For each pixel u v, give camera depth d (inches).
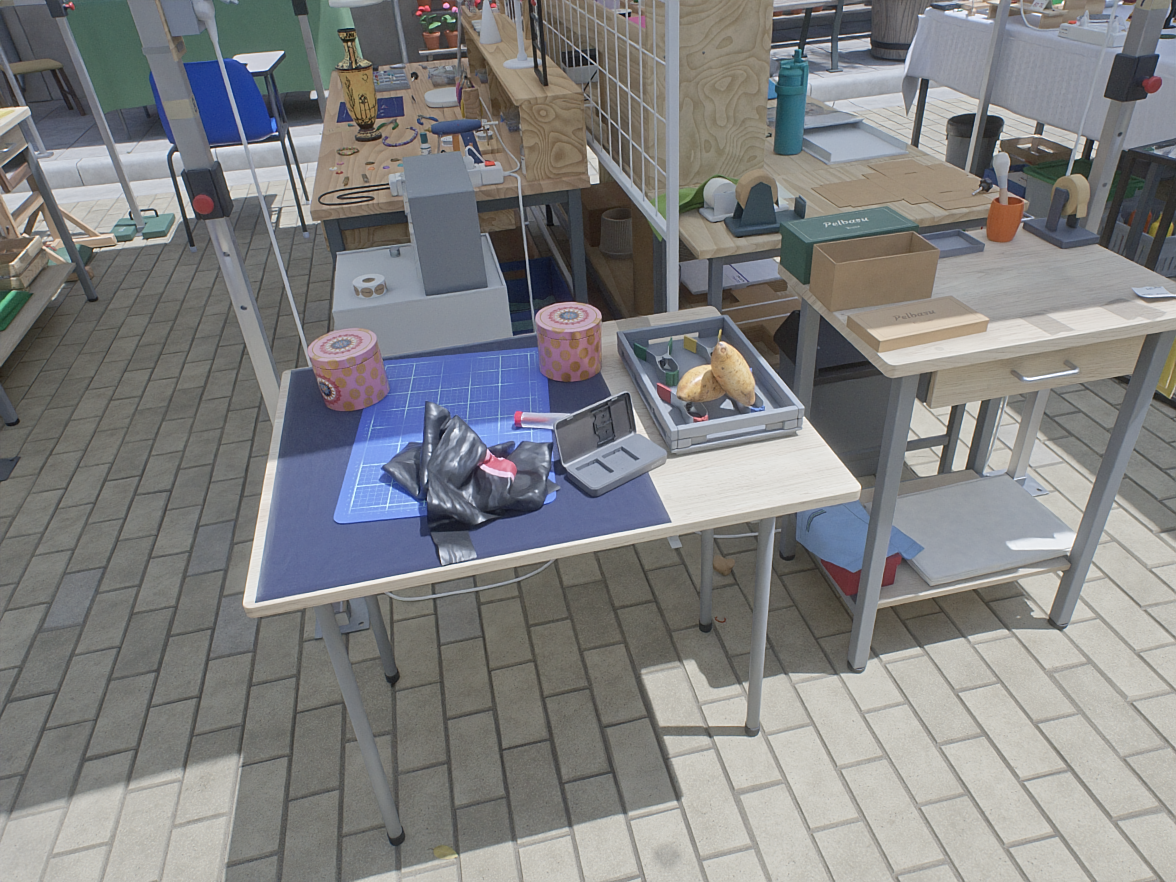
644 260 104.95
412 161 77.03
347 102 98.64
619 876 56.20
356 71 96.19
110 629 77.69
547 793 61.35
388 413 53.13
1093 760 61.33
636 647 72.12
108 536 88.87
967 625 72.21
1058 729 63.53
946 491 75.03
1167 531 80.80
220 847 59.54
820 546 67.50
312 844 59.27
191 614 78.62
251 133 150.84
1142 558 77.76
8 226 140.81
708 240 69.19
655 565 80.36
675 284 67.56
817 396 82.29
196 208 53.40
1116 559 77.81
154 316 134.10
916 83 163.63
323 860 58.26
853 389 82.37
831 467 46.11
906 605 74.46
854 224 61.37
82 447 103.47
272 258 152.17
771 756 62.90
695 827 58.60
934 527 71.18
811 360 67.96
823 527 68.36
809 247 59.35
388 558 41.92
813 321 65.98
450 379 56.27
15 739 68.35
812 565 79.21
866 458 84.39
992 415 75.57
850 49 252.59
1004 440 93.87
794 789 60.55
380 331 73.24
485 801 61.32
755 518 43.81
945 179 77.63
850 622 73.16
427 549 42.31
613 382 55.00
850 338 55.30
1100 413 97.17
